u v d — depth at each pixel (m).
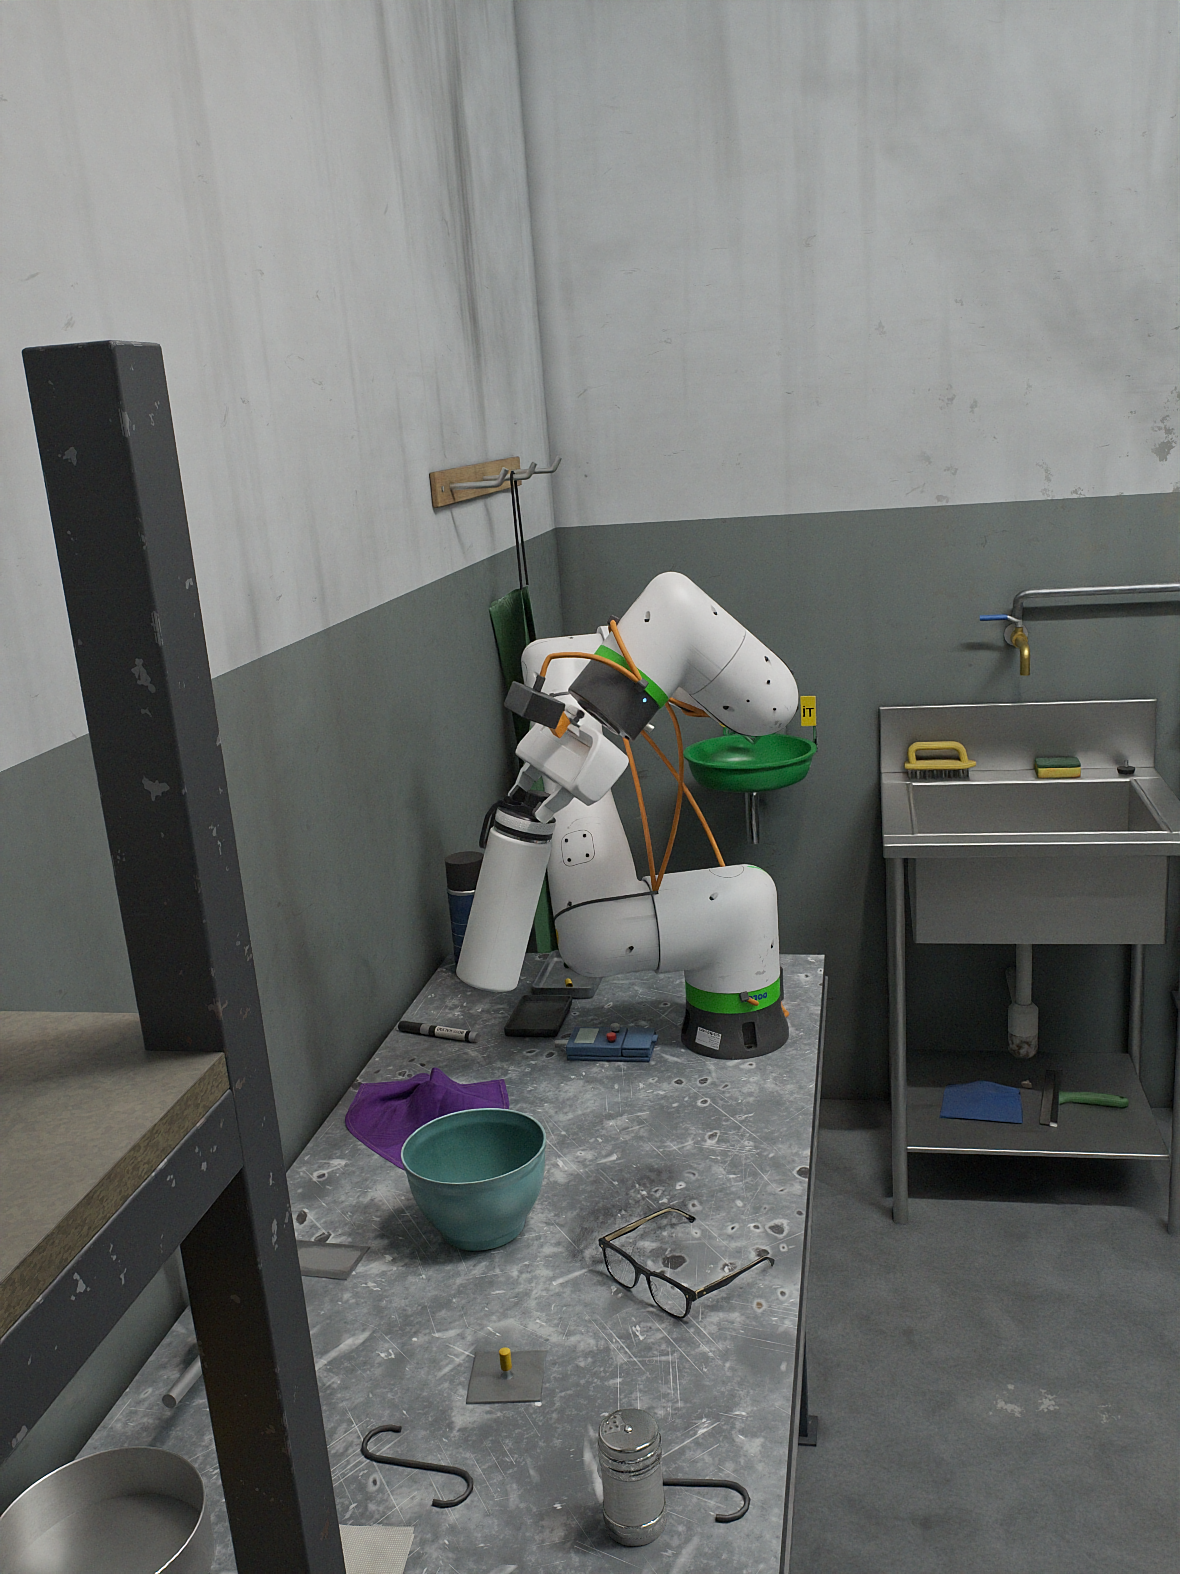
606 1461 1.083
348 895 1.933
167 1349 1.378
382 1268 1.484
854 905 3.382
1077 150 2.836
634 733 1.600
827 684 3.241
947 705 3.191
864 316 3.000
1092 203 2.858
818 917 3.408
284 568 1.742
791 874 3.389
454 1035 2.012
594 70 2.962
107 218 1.348
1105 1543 2.135
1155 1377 2.479
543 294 3.112
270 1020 1.678
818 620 3.203
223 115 1.597
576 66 2.966
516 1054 1.960
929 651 3.176
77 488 0.541
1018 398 2.990
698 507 3.181
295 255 1.793
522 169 3.000
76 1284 0.488
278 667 1.719
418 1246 1.519
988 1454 2.329
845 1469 2.320
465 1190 1.441
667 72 2.937
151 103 1.436
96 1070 0.594
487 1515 1.139
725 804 3.370
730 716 1.628
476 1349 1.344
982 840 2.728
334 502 1.909
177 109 1.490
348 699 1.947
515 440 2.898
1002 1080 3.222
